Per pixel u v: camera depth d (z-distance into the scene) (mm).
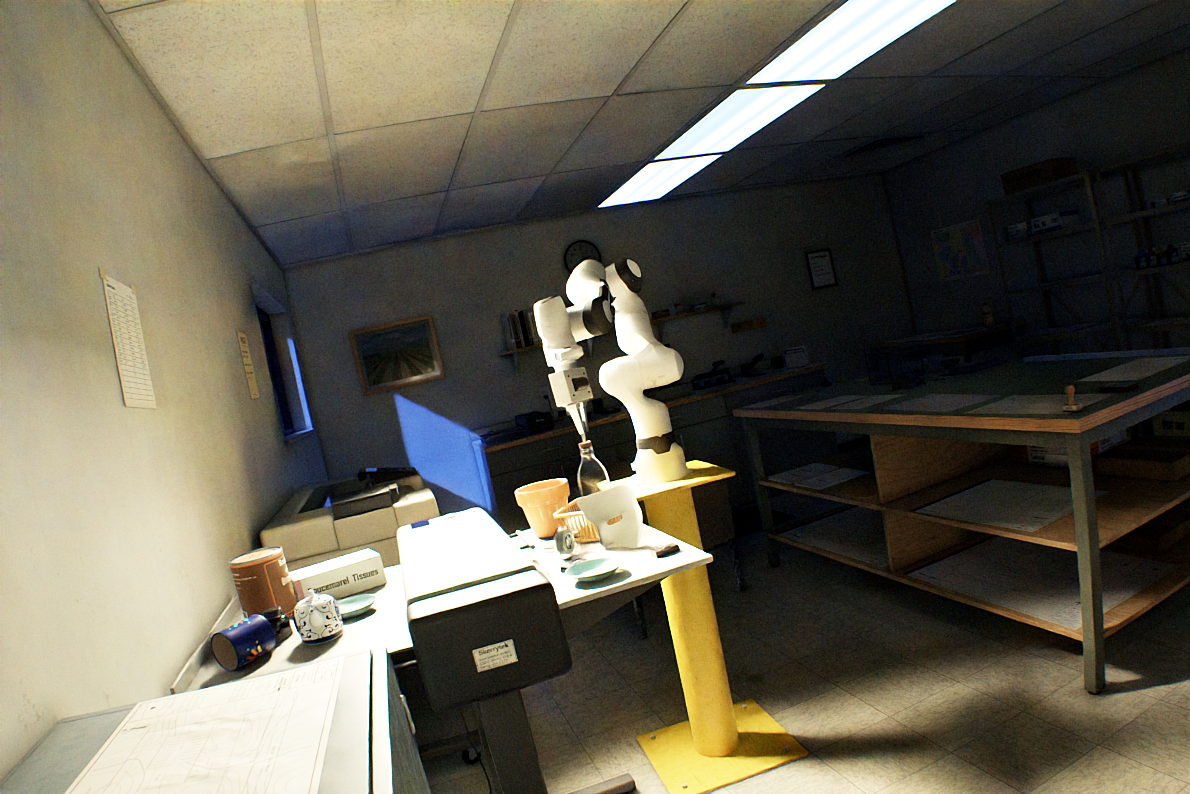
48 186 1123
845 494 3242
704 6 2375
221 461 2110
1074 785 1620
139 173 1751
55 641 846
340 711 717
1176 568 2192
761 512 3985
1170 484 2208
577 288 2185
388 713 703
